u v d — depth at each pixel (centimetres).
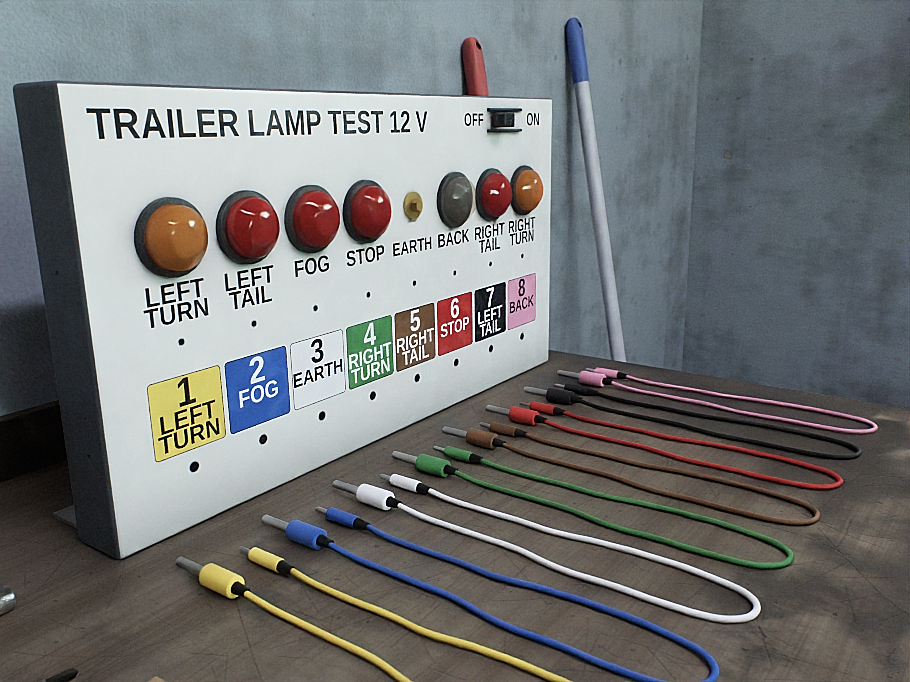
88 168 48.2
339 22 91.0
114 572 52.4
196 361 56.2
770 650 43.7
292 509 60.6
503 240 85.4
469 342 82.9
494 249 84.3
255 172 58.1
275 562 51.7
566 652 43.5
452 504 61.0
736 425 75.9
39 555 54.7
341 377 68.2
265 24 82.9
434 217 75.4
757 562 51.6
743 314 183.2
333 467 68.0
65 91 46.5
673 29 163.8
